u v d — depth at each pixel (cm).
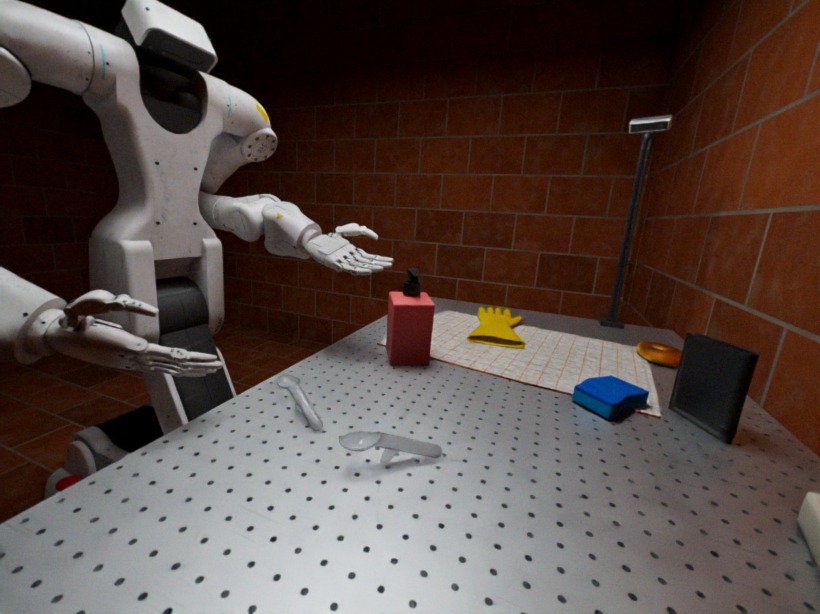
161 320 71.1
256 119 81.2
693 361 53.6
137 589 26.4
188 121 68.5
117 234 64.3
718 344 50.0
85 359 43.6
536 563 30.2
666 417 55.3
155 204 66.5
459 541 31.9
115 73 56.0
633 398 55.7
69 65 51.6
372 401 54.9
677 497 38.7
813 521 33.2
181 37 59.9
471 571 29.2
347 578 28.1
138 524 31.7
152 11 56.9
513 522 34.2
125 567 27.9
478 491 37.9
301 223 72.3
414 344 67.4
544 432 49.4
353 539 31.5
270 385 58.1
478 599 27.1
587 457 44.6
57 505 33.2
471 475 40.2
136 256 64.7
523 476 40.5
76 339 39.9
